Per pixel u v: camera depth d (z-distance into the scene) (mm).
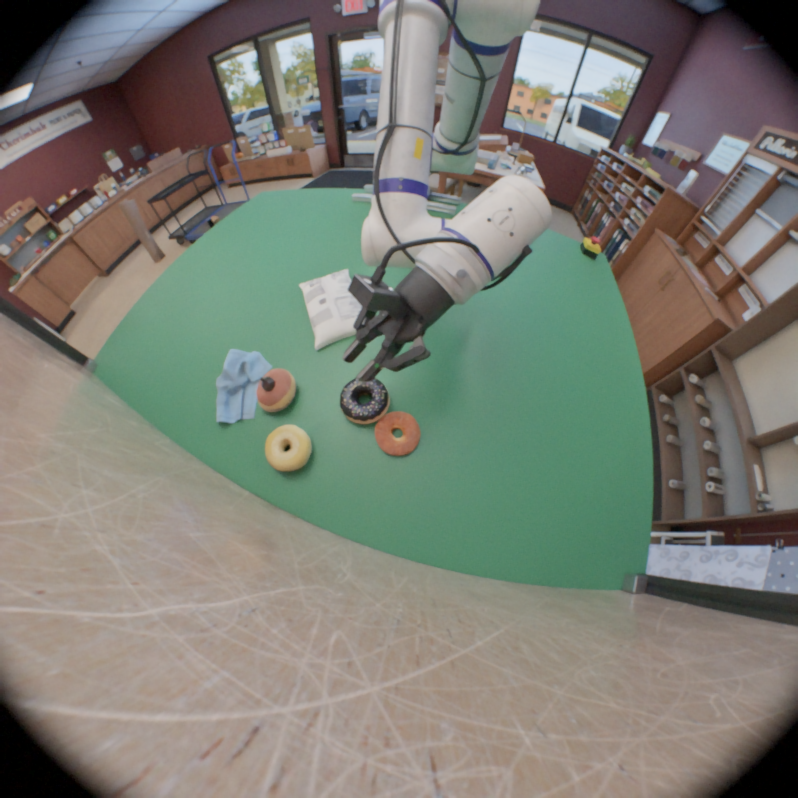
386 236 358
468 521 397
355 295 255
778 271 426
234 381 461
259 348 536
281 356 526
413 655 96
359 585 188
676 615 152
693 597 186
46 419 94
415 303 297
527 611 199
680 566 526
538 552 369
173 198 2587
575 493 414
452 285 281
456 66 270
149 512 115
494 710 56
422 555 371
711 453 796
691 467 966
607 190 1725
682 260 958
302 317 576
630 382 533
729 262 730
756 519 437
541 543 376
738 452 662
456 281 278
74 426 129
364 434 459
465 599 220
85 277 1759
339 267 663
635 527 374
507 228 247
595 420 482
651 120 1122
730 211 641
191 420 451
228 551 139
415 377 512
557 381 521
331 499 406
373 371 345
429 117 257
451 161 655
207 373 504
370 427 465
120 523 81
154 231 2578
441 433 464
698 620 123
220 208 2191
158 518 117
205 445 430
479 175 1304
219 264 701
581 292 676
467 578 325
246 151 2648
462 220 258
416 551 374
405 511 403
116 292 1866
